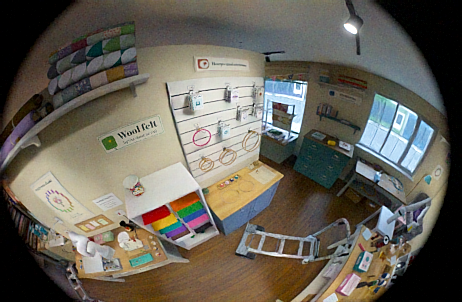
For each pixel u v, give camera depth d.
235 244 1.350
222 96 0.905
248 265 1.050
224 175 1.437
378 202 0.970
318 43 0.672
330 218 1.402
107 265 0.405
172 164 0.957
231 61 0.783
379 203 0.943
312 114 2.209
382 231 0.408
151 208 0.601
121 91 0.502
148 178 0.820
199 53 0.637
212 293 0.688
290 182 2.256
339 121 1.638
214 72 0.778
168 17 0.363
